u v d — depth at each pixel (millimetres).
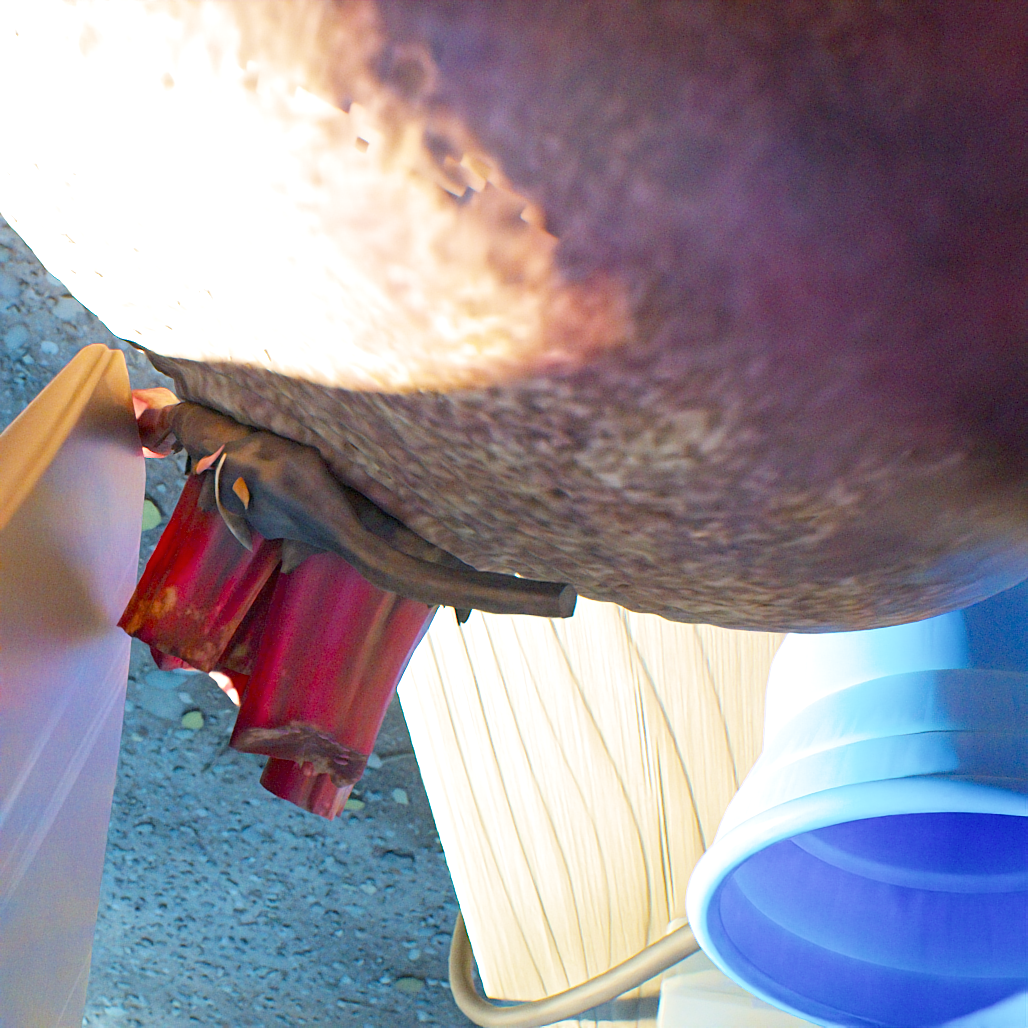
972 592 94
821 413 74
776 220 69
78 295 114
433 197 71
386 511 102
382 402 86
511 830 400
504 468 84
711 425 76
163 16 75
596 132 68
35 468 108
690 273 70
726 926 264
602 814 383
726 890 263
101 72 81
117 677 122
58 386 116
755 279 70
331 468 102
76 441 112
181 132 79
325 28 70
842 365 73
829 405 74
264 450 102
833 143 67
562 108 68
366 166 72
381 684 107
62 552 111
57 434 111
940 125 68
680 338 72
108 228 95
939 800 218
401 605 106
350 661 105
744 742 347
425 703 367
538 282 72
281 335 89
